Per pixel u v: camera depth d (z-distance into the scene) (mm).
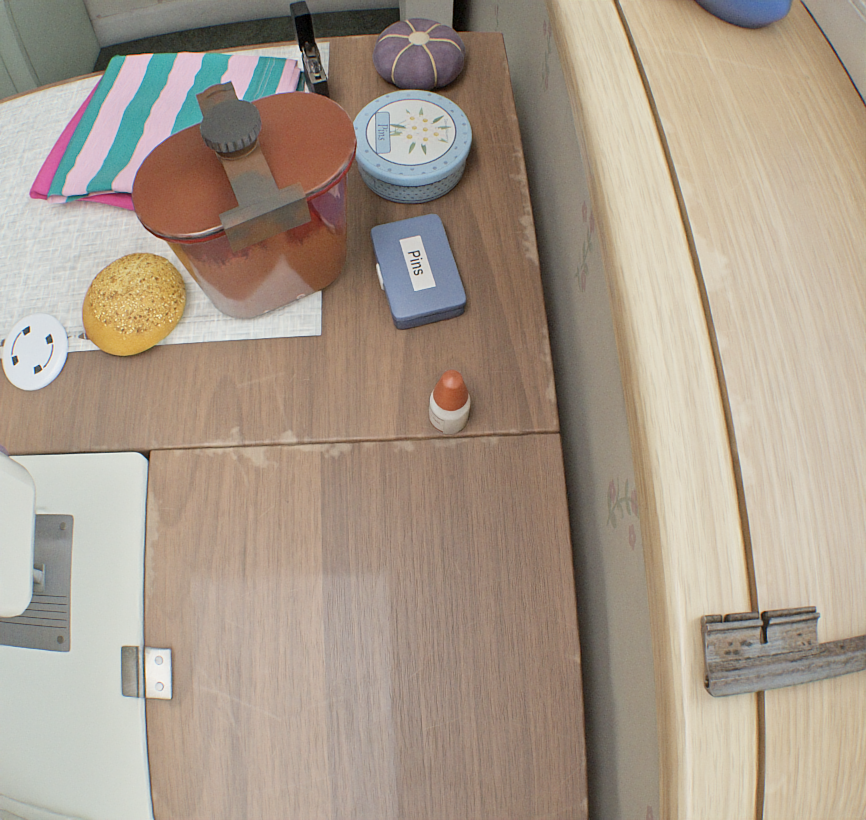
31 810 370
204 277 431
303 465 466
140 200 381
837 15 305
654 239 278
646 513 251
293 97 404
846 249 279
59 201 518
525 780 400
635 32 320
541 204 600
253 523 453
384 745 408
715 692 214
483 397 481
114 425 474
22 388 480
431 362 489
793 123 303
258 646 428
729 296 270
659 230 280
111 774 394
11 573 331
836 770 207
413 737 410
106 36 1565
